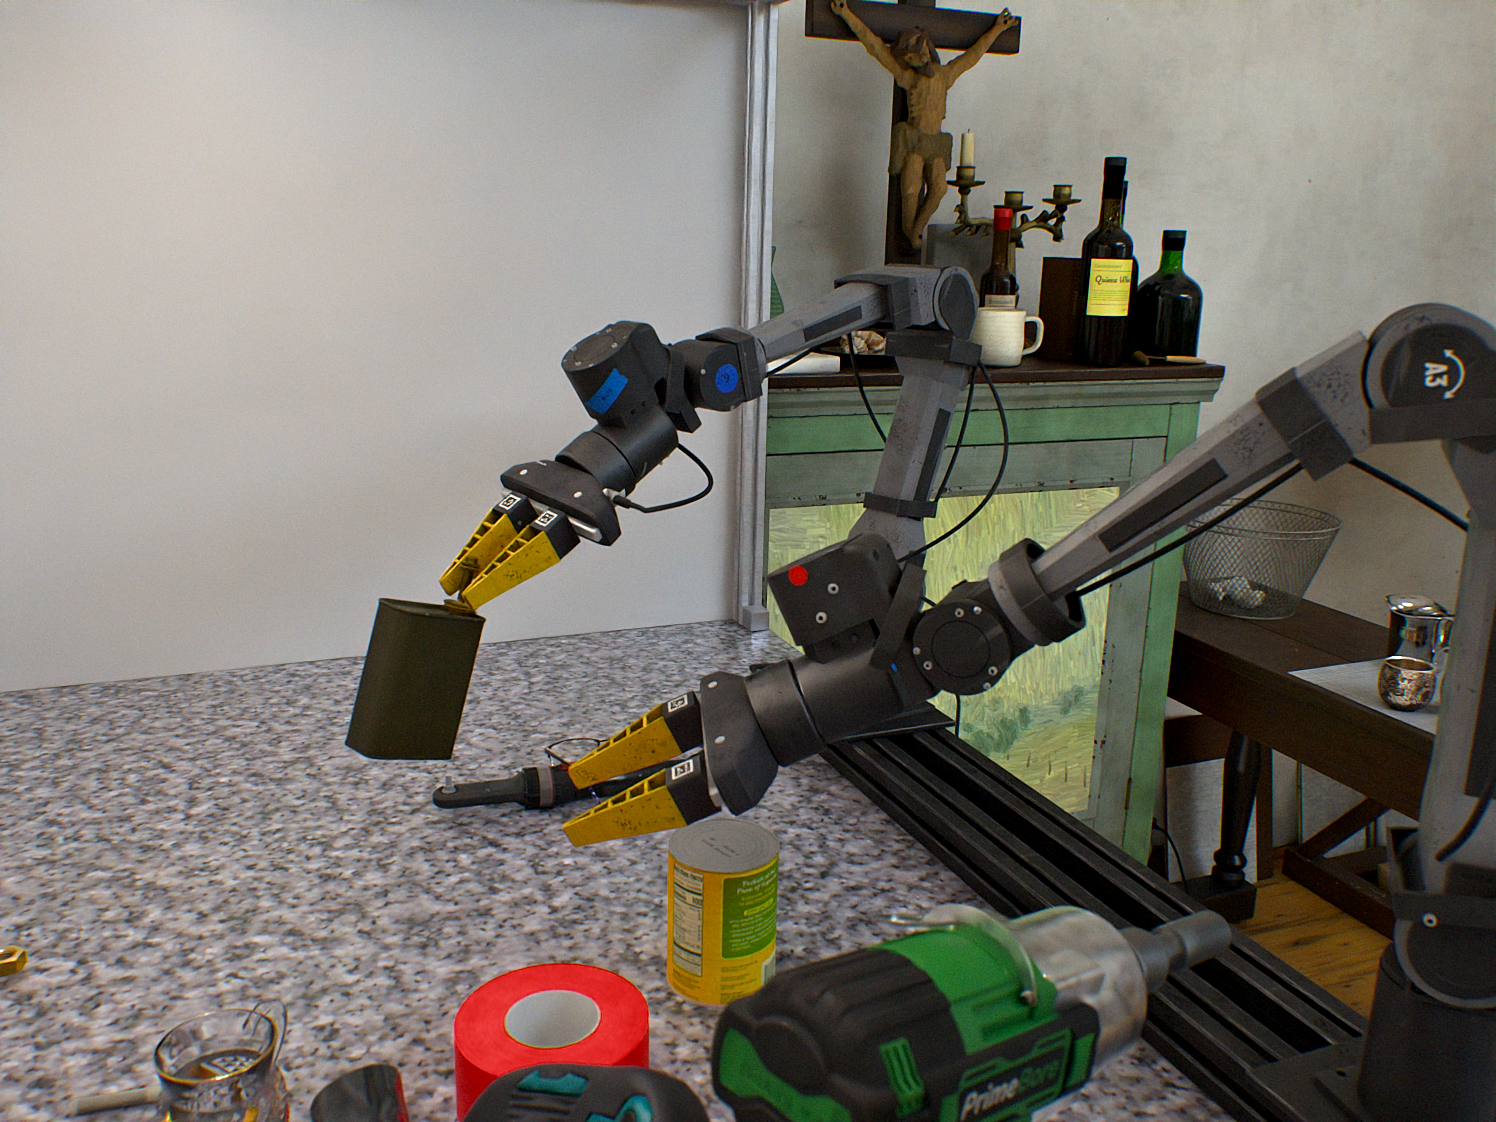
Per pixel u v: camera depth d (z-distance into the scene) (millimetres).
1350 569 2823
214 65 1292
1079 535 672
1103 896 956
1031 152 2261
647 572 1615
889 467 1208
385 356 1426
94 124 1263
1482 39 2599
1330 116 2497
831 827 1094
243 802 1113
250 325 1364
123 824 1067
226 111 1306
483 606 1541
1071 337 2034
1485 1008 626
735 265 1562
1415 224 2650
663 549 1616
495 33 1389
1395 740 1841
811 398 1772
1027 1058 429
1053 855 1013
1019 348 1910
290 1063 769
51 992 834
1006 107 2220
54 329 1293
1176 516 645
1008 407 1915
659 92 1474
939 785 1088
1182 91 2351
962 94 2182
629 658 1514
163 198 1303
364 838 1053
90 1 1237
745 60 1504
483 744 1251
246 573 1424
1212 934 580
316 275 1377
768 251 1542
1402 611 2109
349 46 1336
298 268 1369
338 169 1360
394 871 1001
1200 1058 769
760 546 1636
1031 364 1972
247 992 839
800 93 2070
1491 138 2674
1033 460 1962
